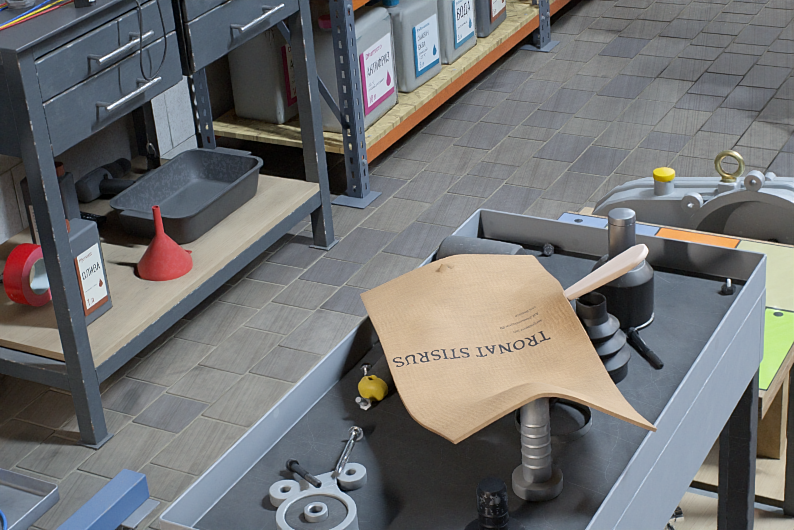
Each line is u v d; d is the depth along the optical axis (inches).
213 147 164.18
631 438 61.15
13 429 123.80
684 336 67.82
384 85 161.40
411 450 61.61
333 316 136.29
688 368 65.44
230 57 161.85
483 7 180.34
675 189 103.45
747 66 182.61
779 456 103.28
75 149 147.44
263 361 130.26
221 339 134.23
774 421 102.20
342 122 154.29
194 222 134.71
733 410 74.17
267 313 137.79
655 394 63.85
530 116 174.12
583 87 180.76
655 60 186.80
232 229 137.47
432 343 63.93
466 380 62.35
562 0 197.01
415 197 157.17
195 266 131.51
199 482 58.33
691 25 197.04
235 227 137.79
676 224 103.06
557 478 58.22
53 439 122.04
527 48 193.70
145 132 152.84
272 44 158.44
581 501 57.73
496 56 181.59
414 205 155.52
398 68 167.05
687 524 96.06
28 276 124.96
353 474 60.11
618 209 67.58
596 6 206.86
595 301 64.89
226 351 132.26
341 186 161.03
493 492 54.09
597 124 170.50
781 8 200.22
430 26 168.37
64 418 124.74
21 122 108.13
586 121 171.55
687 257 72.95
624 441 61.00
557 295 64.96
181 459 118.12
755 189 95.20
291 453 62.09
